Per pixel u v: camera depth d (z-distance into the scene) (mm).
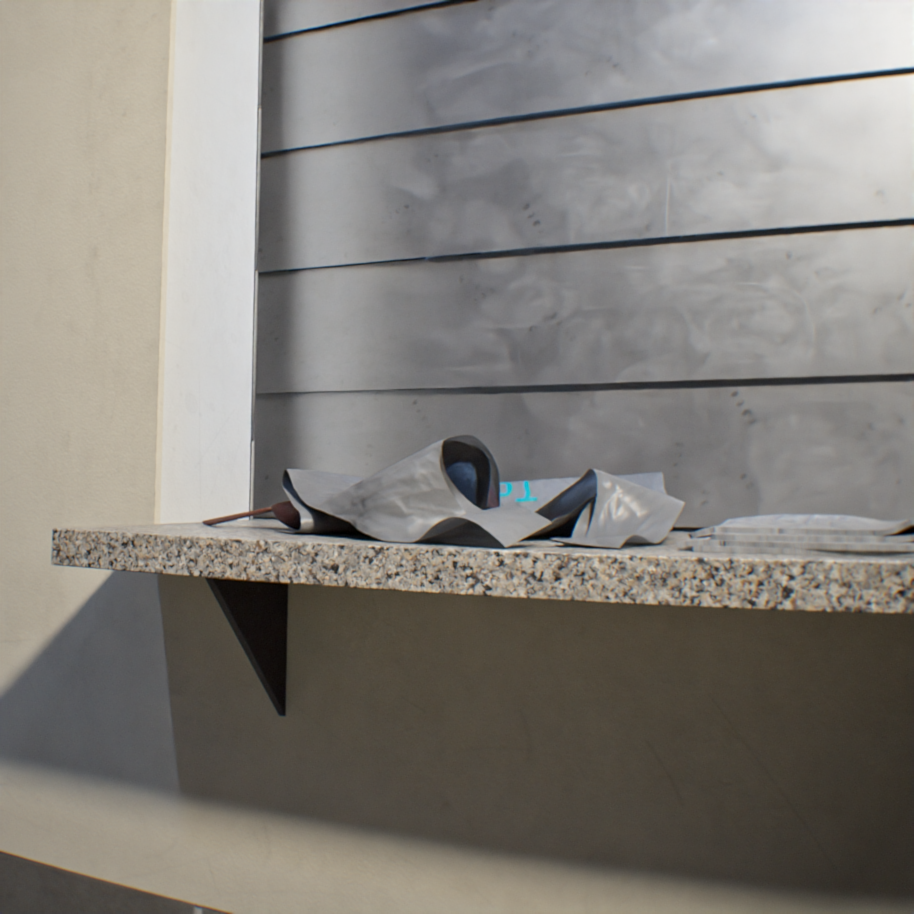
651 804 770
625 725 787
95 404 1075
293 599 941
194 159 1112
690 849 752
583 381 1086
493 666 845
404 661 883
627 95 1072
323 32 1264
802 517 766
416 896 854
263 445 1279
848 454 958
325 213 1248
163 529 915
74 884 1031
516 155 1137
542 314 1115
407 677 880
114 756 1021
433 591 715
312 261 1250
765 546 657
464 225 1159
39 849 1057
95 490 1064
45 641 1078
